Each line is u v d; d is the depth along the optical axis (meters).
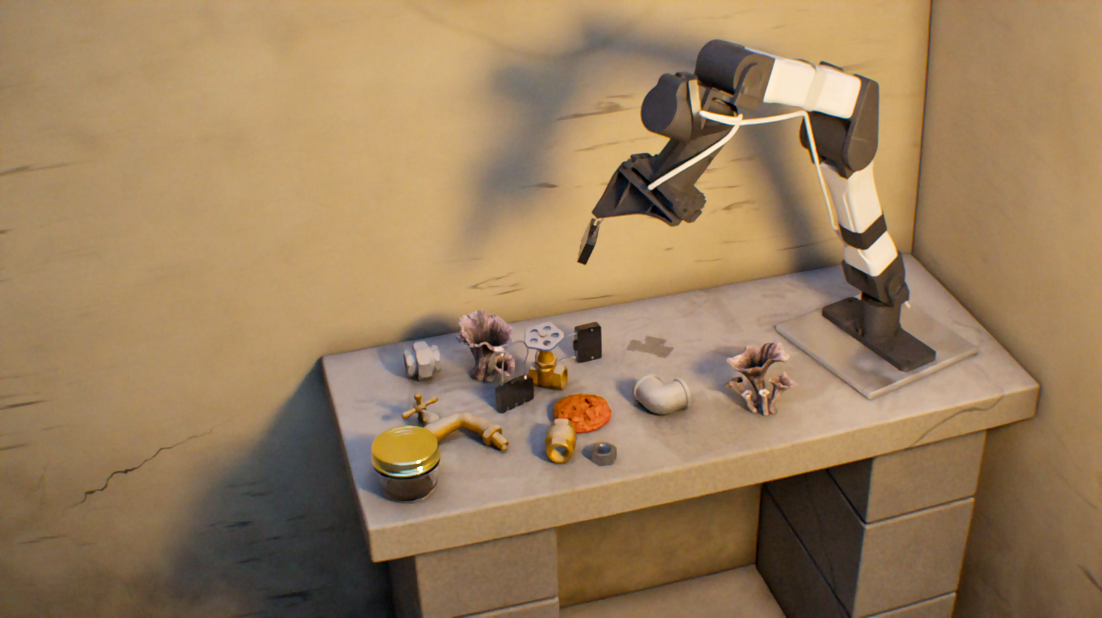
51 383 2.025
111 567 2.216
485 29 1.939
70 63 1.800
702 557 2.544
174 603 2.285
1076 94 1.753
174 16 1.810
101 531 2.177
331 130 1.953
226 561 2.270
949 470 2.053
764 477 1.899
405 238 2.067
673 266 2.215
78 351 2.012
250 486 2.209
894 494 2.044
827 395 1.973
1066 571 1.961
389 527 1.773
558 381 1.997
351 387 2.043
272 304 2.062
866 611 2.159
